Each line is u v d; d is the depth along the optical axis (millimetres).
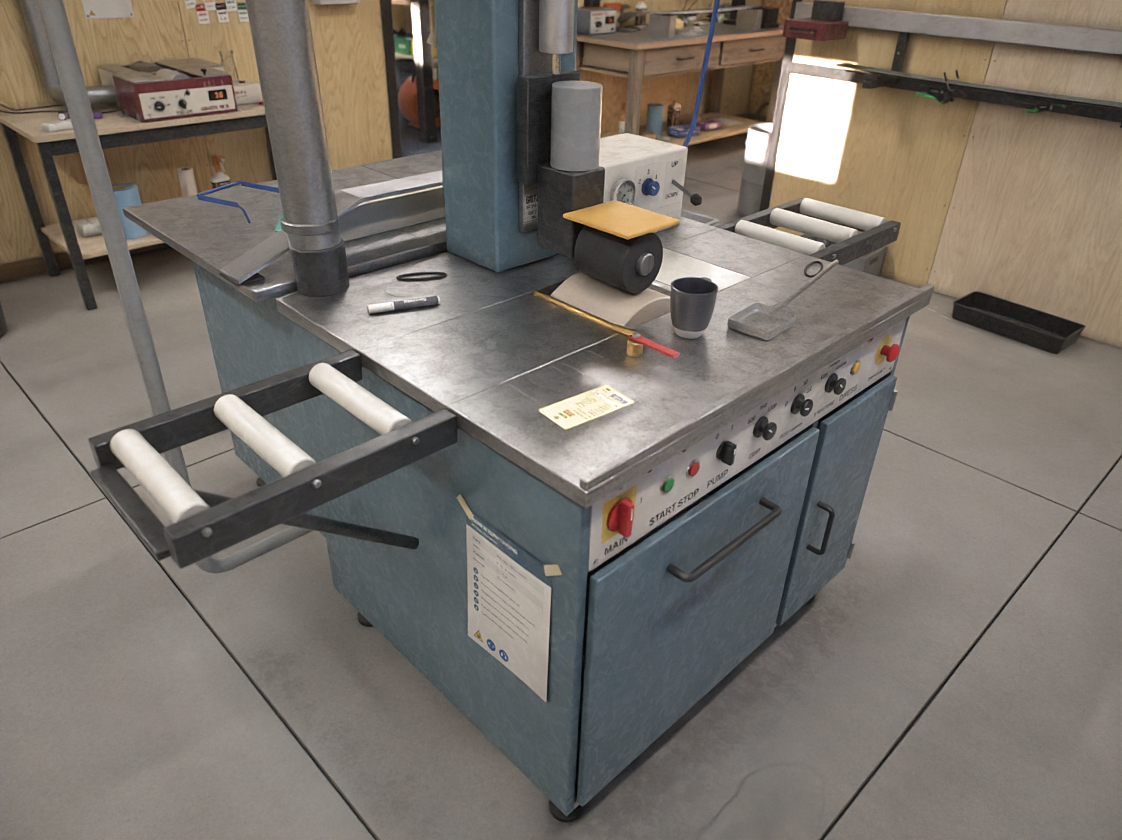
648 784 1650
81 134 1228
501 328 1475
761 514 1518
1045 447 2794
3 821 1547
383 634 1836
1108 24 3139
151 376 1449
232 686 1832
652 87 6279
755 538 1544
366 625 1994
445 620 1562
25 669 1858
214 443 2676
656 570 1300
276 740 1715
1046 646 2003
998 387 3160
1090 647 2005
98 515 2340
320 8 4329
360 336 1431
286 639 1956
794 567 1773
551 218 1615
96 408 2845
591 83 1518
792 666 1927
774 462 1465
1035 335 3454
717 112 6792
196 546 989
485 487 1275
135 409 2846
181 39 3918
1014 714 1824
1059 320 3570
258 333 1962
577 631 1233
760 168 4713
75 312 3523
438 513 1425
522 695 1436
